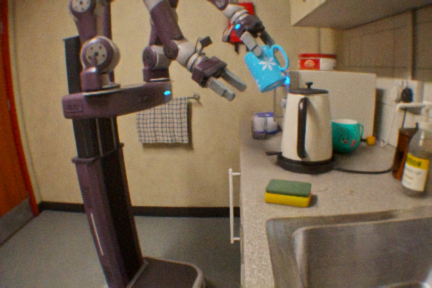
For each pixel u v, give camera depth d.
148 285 1.187
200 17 1.808
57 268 1.587
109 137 1.041
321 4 0.823
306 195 0.534
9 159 1.942
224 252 1.816
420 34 0.687
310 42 1.815
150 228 2.130
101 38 0.667
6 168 1.901
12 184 1.969
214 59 0.737
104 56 0.671
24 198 2.119
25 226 2.073
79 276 1.535
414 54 0.737
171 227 2.144
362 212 0.505
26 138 2.165
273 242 0.432
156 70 1.074
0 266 1.514
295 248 0.467
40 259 1.658
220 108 2.006
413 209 0.482
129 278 1.176
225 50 1.874
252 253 0.414
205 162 2.142
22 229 2.021
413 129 0.603
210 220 2.237
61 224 2.148
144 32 1.858
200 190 2.218
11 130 1.966
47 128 2.131
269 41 0.824
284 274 0.357
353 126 0.823
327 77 0.940
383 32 0.923
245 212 0.541
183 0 1.773
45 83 2.007
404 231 0.465
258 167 0.786
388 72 0.932
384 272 0.490
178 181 2.205
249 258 0.402
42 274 1.508
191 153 2.125
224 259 1.742
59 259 1.683
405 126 0.844
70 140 2.152
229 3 0.789
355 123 0.830
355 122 0.875
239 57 1.884
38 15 1.823
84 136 0.914
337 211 0.519
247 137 1.130
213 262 1.716
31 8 1.803
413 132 0.588
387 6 0.728
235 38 1.806
